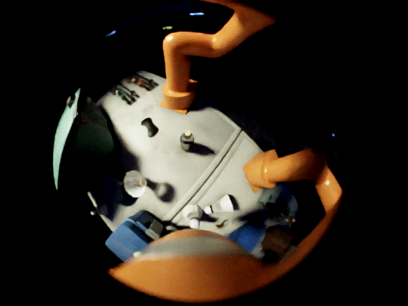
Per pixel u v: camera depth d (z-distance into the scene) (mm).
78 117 62
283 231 147
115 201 173
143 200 227
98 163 168
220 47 106
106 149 190
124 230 93
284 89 1236
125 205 206
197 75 1538
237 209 262
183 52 127
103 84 1204
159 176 259
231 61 2325
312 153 78
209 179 281
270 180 216
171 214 230
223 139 325
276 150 1310
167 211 231
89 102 136
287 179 150
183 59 150
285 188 316
